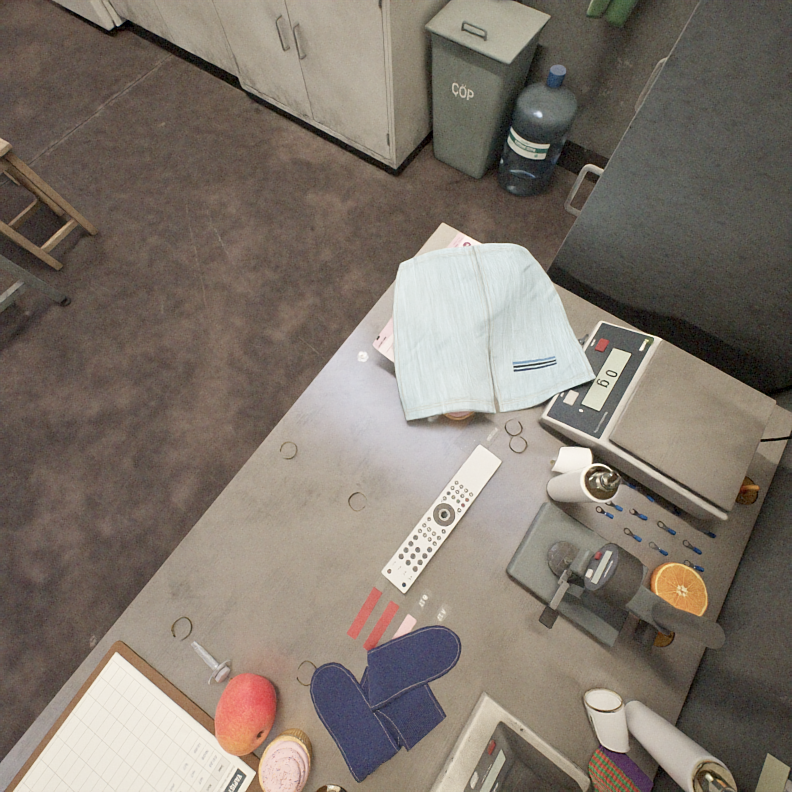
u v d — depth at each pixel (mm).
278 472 595
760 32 370
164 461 1502
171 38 2115
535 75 1681
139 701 500
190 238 1836
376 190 1916
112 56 2254
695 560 549
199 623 531
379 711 492
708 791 355
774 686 420
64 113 2110
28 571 1383
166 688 505
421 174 1945
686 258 597
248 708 444
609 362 596
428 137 1978
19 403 1584
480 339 619
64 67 2228
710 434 532
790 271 524
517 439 607
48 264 1799
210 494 1461
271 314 1702
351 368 648
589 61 1527
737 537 558
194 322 1694
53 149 2027
